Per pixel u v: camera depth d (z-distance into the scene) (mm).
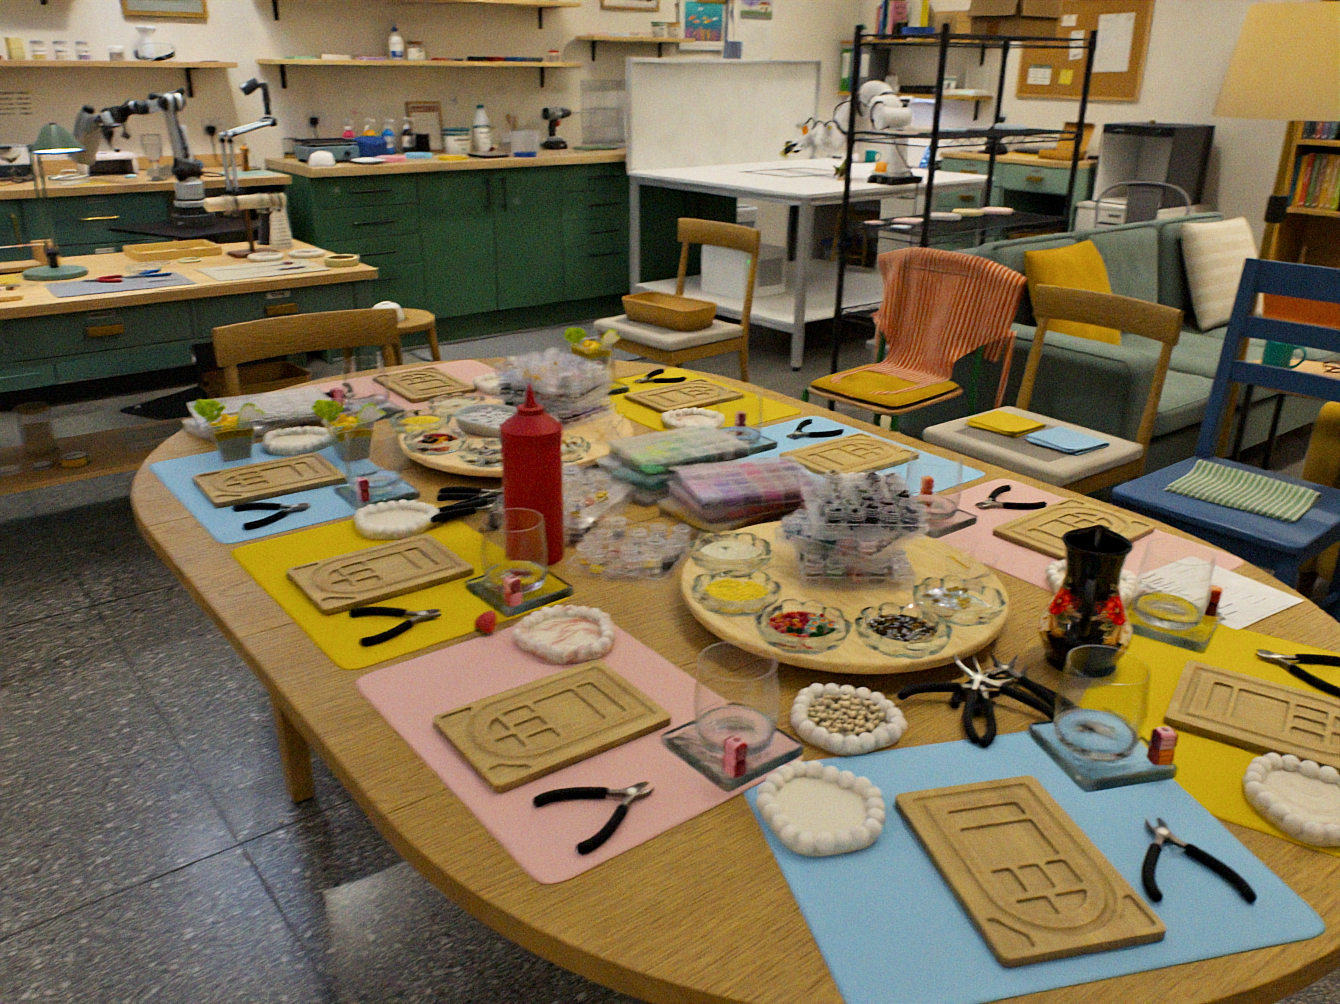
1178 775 1024
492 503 1595
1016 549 1499
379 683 1157
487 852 914
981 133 3981
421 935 1826
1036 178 5903
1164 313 2797
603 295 6065
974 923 840
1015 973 798
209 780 2209
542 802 966
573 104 6232
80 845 2023
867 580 1324
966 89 6773
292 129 5322
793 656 1156
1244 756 1054
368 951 1792
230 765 2257
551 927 836
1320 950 824
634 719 1086
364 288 3401
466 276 5506
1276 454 4167
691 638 1258
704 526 1531
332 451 1836
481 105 5731
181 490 1663
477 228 5462
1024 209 6304
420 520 1518
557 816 957
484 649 1227
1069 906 853
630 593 1363
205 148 5106
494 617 1256
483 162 5329
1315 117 2568
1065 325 3548
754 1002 772
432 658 1207
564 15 6028
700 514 1533
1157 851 911
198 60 4974
